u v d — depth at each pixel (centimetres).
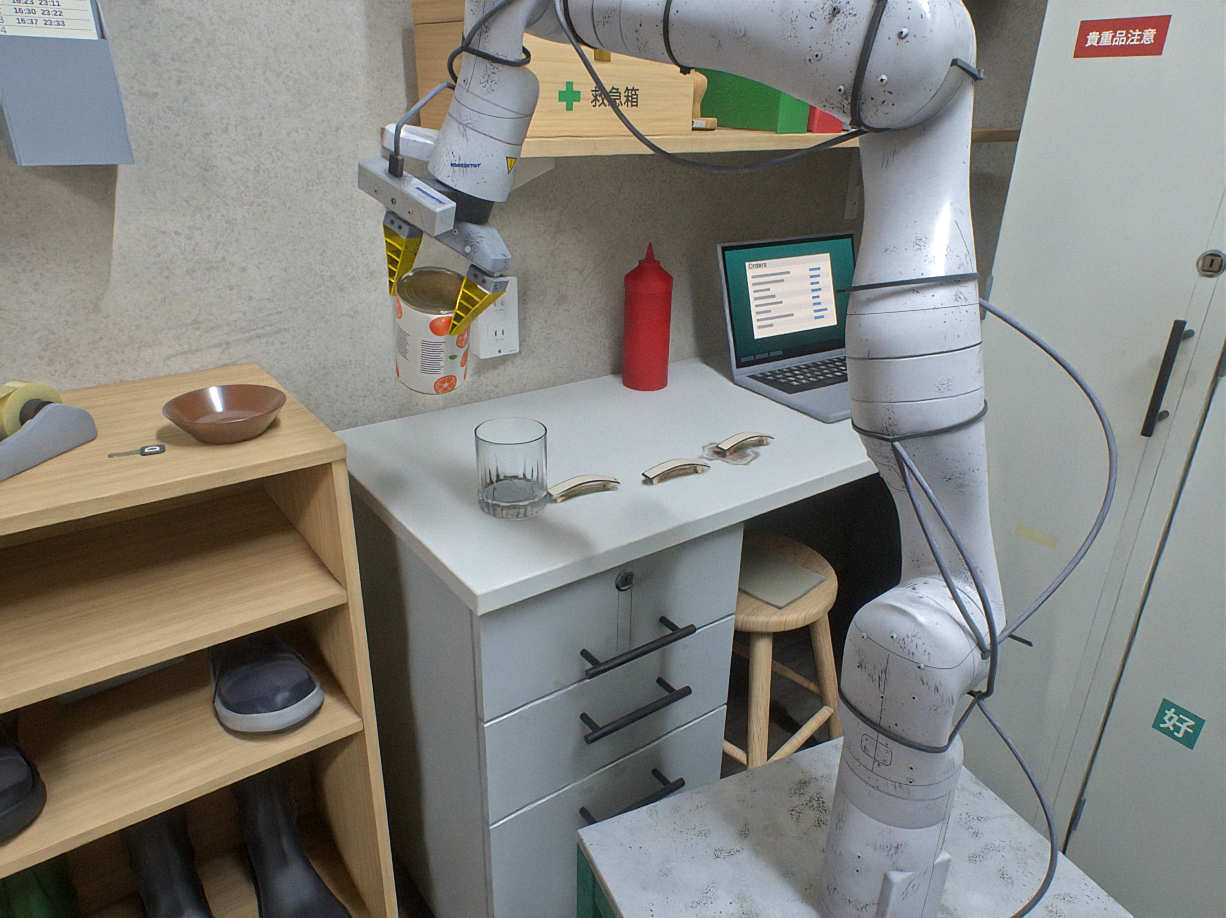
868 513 206.7
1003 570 126.2
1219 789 108.6
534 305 136.7
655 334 139.0
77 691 103.8
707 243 154.1
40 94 83.1
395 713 122.9
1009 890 78.8
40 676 81.7
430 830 121.8
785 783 90.0
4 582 96.3
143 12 94.1
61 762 96.5
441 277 85.4
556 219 133.7
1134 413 106.5
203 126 101.1
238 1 99.0
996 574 63.8
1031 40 156.1
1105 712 118.9
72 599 93.5
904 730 63.3
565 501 104.7
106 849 124.5
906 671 61.3
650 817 85.4
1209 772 109.1
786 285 151.6
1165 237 99.4
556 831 109.5
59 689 81.5
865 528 208.5
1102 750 120.1
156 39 95.6
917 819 66.7
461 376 89.3
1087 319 108.5
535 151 98.0
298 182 109.4
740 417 132.8
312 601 94.3
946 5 51.5
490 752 97.4
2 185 92.0
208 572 99.1
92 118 86.1
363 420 125.9
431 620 101.3
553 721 102.0
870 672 64.0
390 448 118.4
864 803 68.1
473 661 93.5
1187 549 105.1
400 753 125.6
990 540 63.3
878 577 208.7
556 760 104.7
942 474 60.2
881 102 52.7
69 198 95.8
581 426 127.7
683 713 117.3
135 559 101.4
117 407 97.0
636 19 62.2
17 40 80.8
